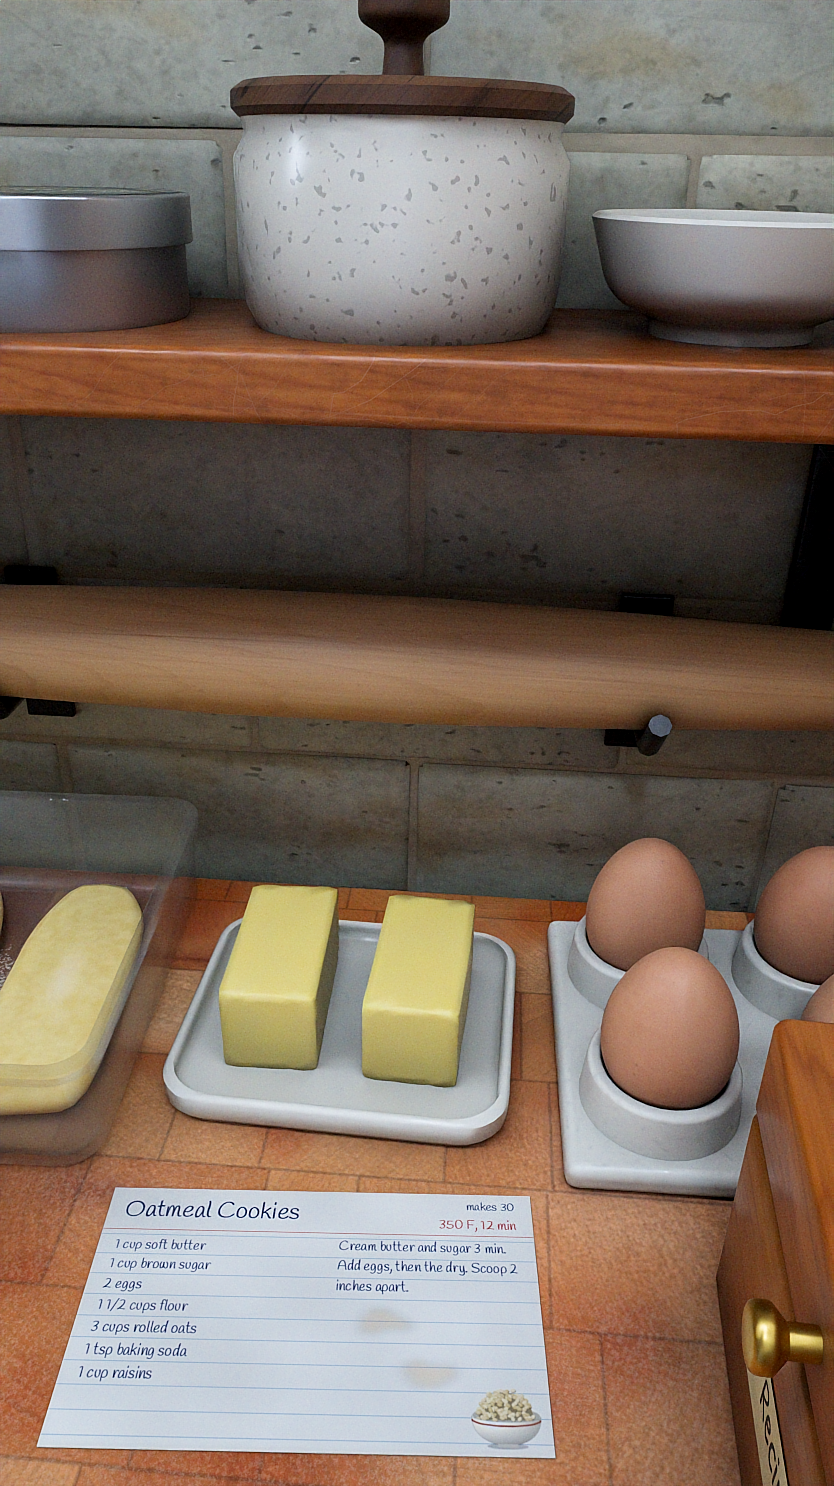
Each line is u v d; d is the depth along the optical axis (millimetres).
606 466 391
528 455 391
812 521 387
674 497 394
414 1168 339
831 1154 226
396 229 264
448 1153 345
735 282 271
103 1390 276
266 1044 364
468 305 276
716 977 326
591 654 366
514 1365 284
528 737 444
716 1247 316
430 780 457
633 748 444
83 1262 308
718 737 439
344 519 408
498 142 263
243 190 283
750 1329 206
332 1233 318
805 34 325
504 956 417
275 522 411
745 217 331
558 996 397
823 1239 210
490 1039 383
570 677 366
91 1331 290
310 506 407
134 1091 365
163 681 378
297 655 370
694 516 397
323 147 260
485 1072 369
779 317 279
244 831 478
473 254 270
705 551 402
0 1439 266
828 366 266
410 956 373
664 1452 266
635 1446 267
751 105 335
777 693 366
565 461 391
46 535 421
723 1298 294
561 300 365
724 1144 336
